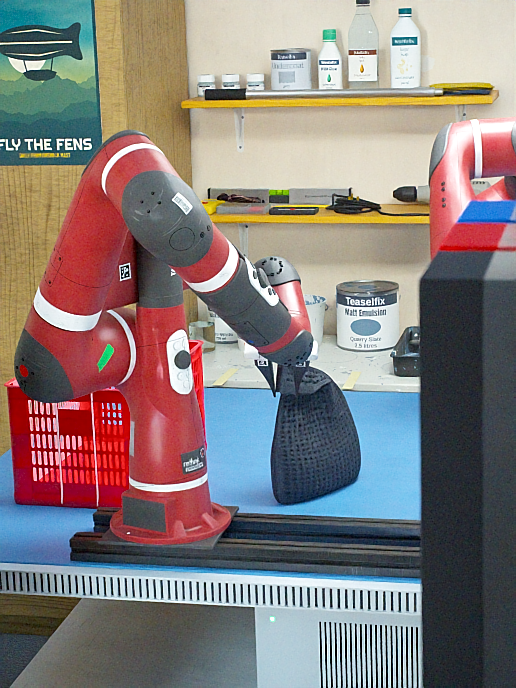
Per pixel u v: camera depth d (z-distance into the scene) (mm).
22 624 4097
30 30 3653
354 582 2517
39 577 2615
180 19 4085
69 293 2374
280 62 3995
